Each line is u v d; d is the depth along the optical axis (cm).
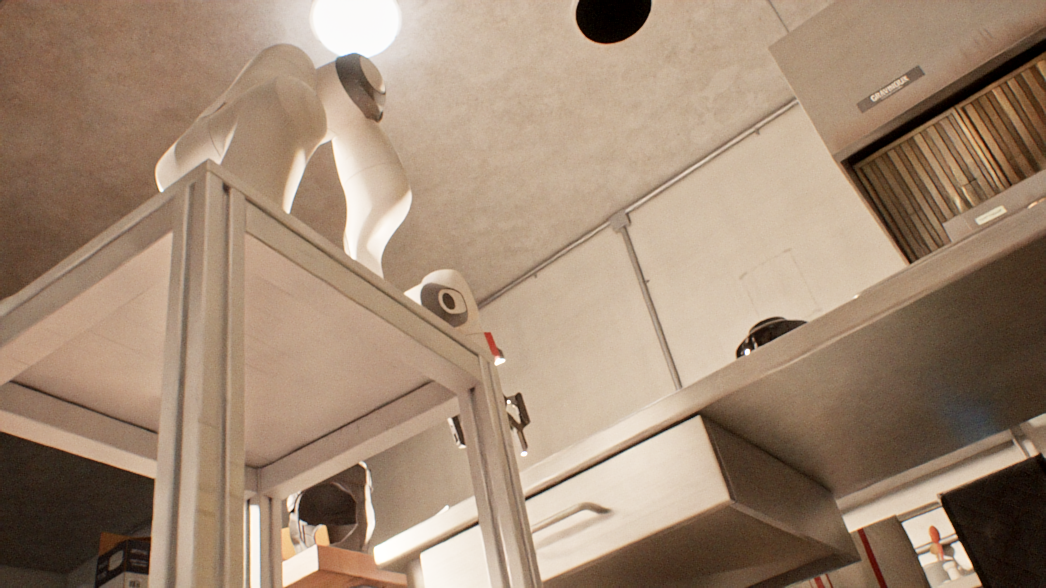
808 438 125.4
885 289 99.3
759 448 124.9
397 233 447.5
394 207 140.3
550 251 485.3
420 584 132.9
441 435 496.2
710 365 399.1
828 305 372.5
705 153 442.5
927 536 313.8
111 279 68.9
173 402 55.5
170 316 60.1
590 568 119.3
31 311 72.9
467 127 396.1
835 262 377.9
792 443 125.8
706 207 434.7
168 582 48.6
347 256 79.6
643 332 430.9
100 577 495.3
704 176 442.9
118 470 595.4
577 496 117.6
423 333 86.6
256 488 106.3
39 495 602.9
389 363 94.1
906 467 144.7
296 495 160.2
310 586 137.8
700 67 393.4
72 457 569.3
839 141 256.1
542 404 455.9
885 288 99.4
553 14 354.0
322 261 75.5
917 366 112.0
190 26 326.7
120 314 78.5
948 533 309.8
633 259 448.6
